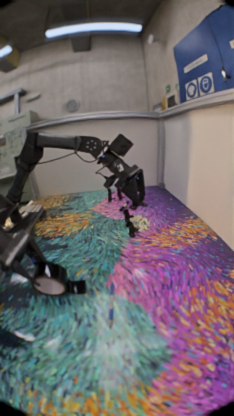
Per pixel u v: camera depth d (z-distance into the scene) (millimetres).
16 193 503
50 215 736
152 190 1000
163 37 1085
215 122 406
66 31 853
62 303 291
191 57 450
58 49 1690
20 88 1843
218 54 269
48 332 208
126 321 250
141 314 264
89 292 329
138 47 1892
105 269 405
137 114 809
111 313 264
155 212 710
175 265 394
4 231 257
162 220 637
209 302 253
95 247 500
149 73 2122
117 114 797
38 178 950
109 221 658
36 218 683
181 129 668
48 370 115
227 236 434
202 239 485
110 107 2624
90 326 238
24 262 414
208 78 430
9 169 2472
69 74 2115
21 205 2852
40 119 2504
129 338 209
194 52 402
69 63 1965
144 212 717
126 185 455
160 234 545
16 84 1927
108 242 523
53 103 2391
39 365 120
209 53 315
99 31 1467
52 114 2507
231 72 278
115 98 2538
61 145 427
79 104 2504
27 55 1563
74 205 839
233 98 248
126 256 452
